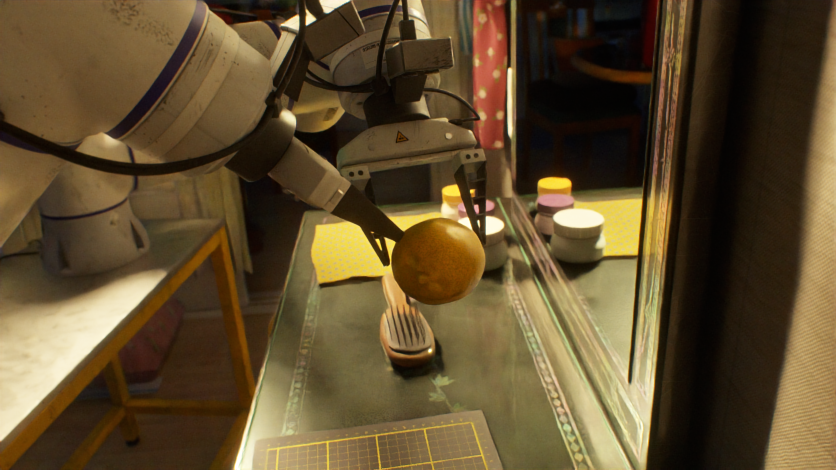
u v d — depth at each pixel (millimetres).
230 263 1537
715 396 564
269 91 422
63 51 346
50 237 1262
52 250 1259
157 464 1706
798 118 421
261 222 3218
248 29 658
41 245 1285
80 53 349
